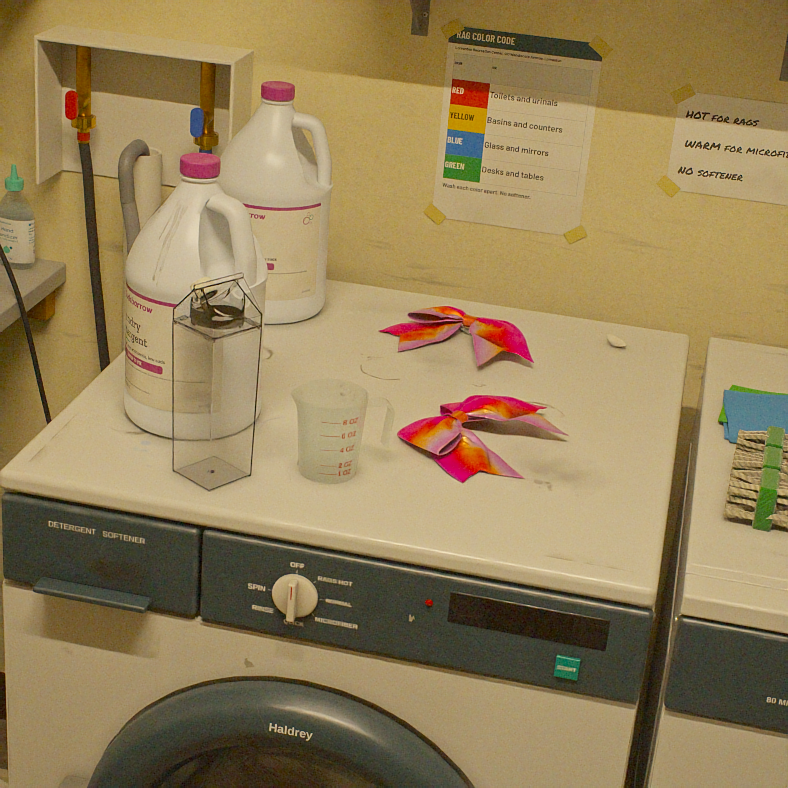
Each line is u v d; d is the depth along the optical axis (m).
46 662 1.709
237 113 2.224
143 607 1.617
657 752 1.583
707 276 2.237
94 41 2.219
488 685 1.595
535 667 1.567
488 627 1.560
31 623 1.692
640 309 2.278
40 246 2.452
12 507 1.631
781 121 2.129
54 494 1.616
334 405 1.832
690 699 1.543
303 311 2.047
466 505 1.633
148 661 1.678
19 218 2.415
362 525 1.576
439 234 2.300
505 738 1.616
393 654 1.599
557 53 2.159
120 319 2.471
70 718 1.732
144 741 1.663
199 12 2.249
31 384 2.554
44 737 1.751
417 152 2.259
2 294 2.307
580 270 2.275
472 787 1.654
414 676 1.611
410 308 2.138
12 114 2.375
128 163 2.235
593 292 2.283
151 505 1.595
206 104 2.248
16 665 1.719
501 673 1.579
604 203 2.228
